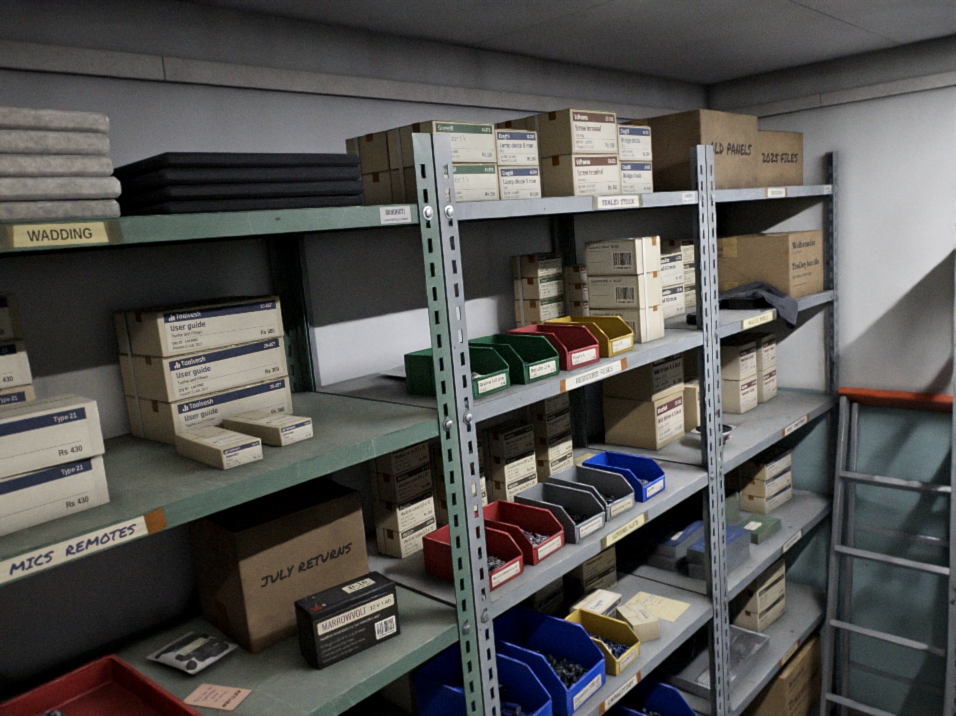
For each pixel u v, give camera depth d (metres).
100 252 1.280
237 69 1.422
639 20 1.756
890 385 2.511
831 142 2.501
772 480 2.575
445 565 1.462
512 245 2.033
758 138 2.250
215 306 1.232
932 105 2.292
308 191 1.094
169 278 1.367
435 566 1.484
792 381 2.730
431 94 1.775
